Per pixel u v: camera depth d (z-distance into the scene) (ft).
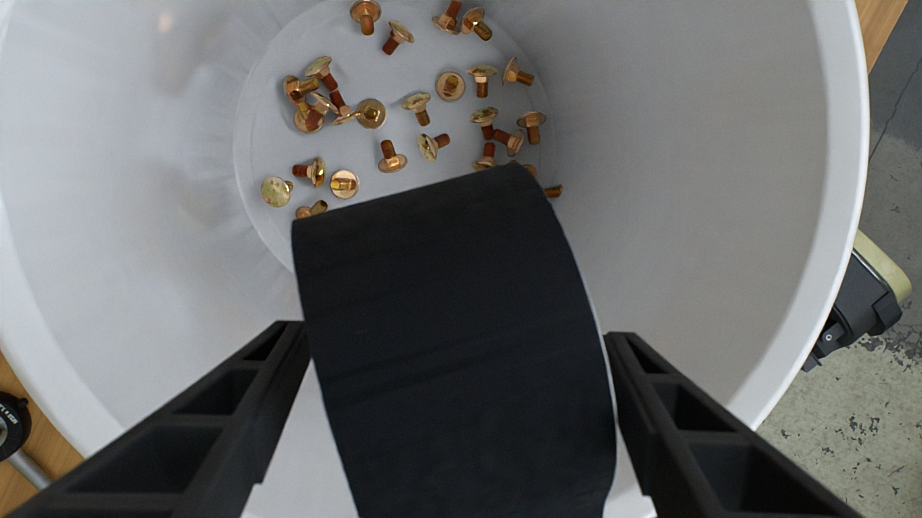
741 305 0.887
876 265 4.008
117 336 0.820
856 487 5.274
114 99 0.918
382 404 0.262
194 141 1.256
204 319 1.052
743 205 0.935
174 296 1.007
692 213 1.047
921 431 5.281
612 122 1.306
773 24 0.830
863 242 3.979
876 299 4.042
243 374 0.302
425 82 1.547
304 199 1.545
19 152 0.717
